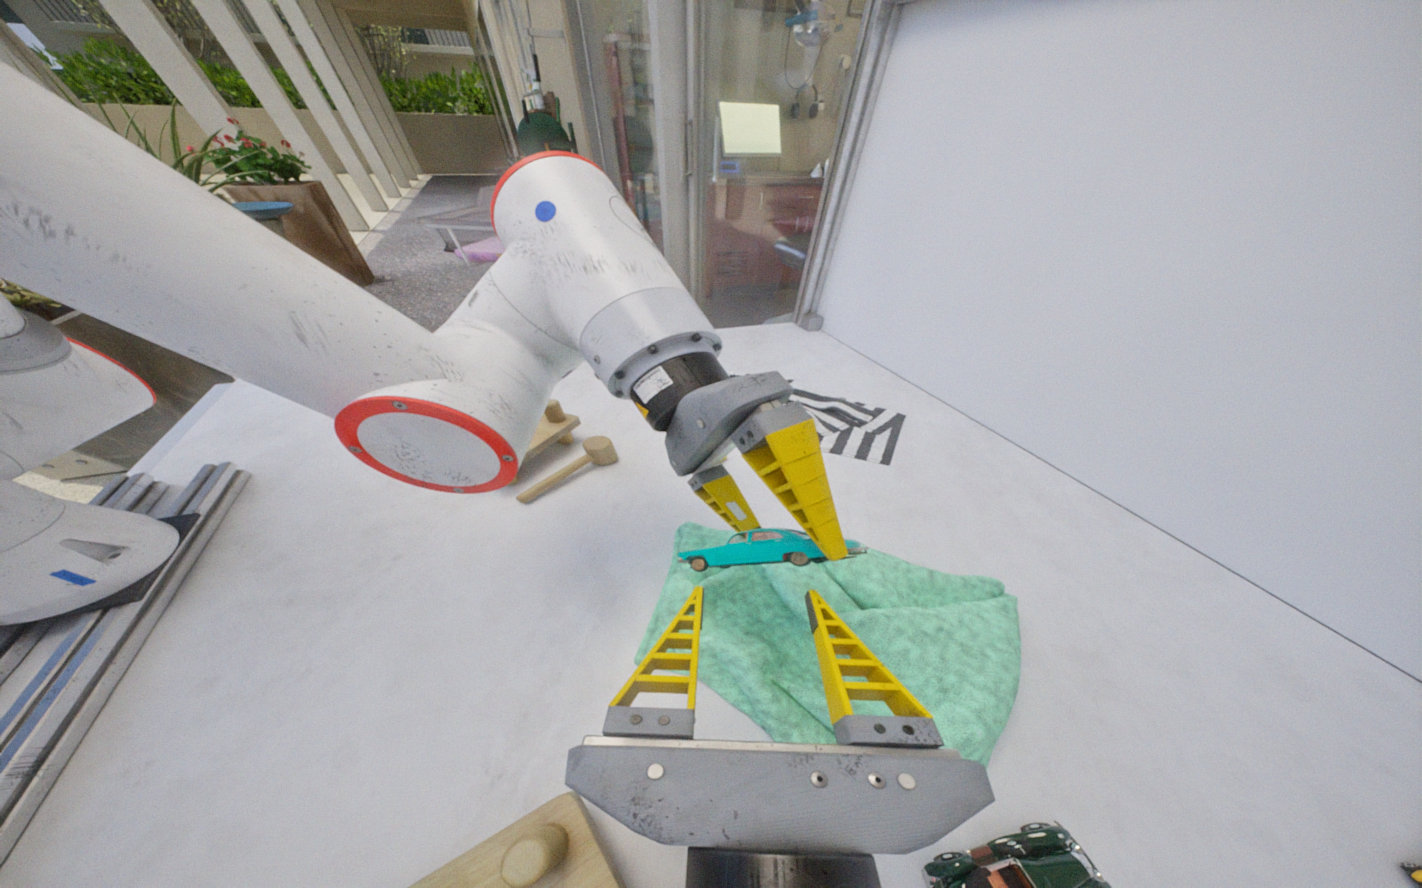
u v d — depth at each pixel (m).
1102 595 0.404
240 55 3.697
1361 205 0.299
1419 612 0.333
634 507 0.486
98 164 0.117
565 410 0.651
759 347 0.856
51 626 0.360
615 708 0.159
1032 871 0.229
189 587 0.392
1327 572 0.371
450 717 0.310
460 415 0.175
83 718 0.298
